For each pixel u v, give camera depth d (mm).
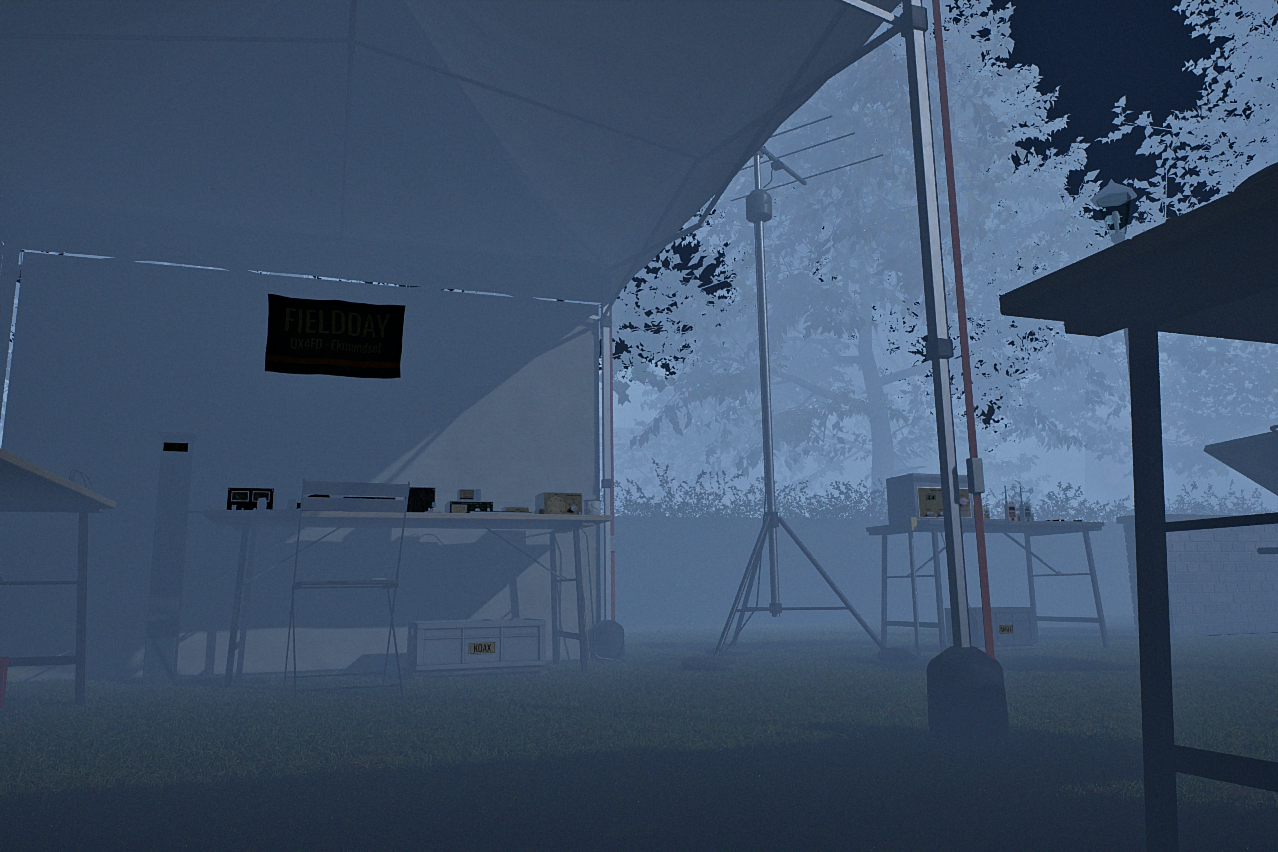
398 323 4918
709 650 5201
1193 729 2241
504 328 5168
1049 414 29704
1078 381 31680
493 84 4016
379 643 4654
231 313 4696
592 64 3584
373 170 4451
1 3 3044
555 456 5134
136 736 2458
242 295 4729
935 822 1469
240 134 4177
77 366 4415
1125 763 1824
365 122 4241
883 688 3232
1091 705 2734
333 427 4756
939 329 2374
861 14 2886
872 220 16500
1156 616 1091
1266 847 1252
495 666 4193
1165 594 1100
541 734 2393
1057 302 1121
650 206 4577
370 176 4477
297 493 4639
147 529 4395
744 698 3129
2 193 4282
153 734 2457
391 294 4987
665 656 5293
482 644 4197
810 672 4015
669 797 1689
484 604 4851
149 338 4542
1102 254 1018
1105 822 1386
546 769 1873
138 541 4372
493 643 4215
